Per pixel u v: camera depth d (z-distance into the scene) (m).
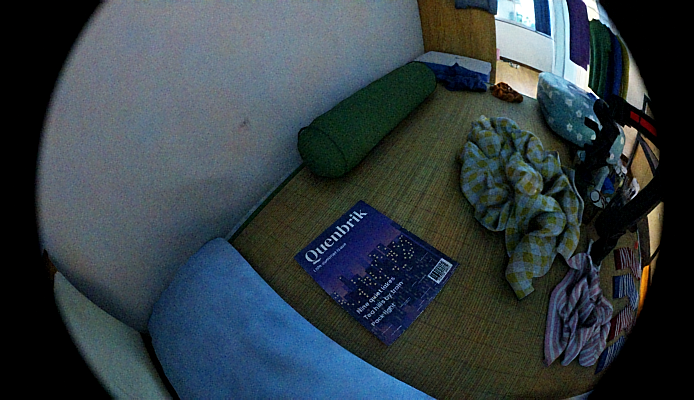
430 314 0.348
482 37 1.079
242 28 0.440
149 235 0.408
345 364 0.248
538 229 0.316
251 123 0.616
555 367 0.147
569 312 0.203
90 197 0.213
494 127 0.583
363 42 0.886
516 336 0.254
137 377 0.118
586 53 0.427
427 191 0.545
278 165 0.766
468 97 0.856
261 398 0.183
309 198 0.604
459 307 0.341
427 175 0.581
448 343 0.298
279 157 0.758
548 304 0.264
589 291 0.187
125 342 0.181
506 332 0.270
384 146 0.695
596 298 0.172
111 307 0.250
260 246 0.524
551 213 0.294
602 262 0.231
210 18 0.341
